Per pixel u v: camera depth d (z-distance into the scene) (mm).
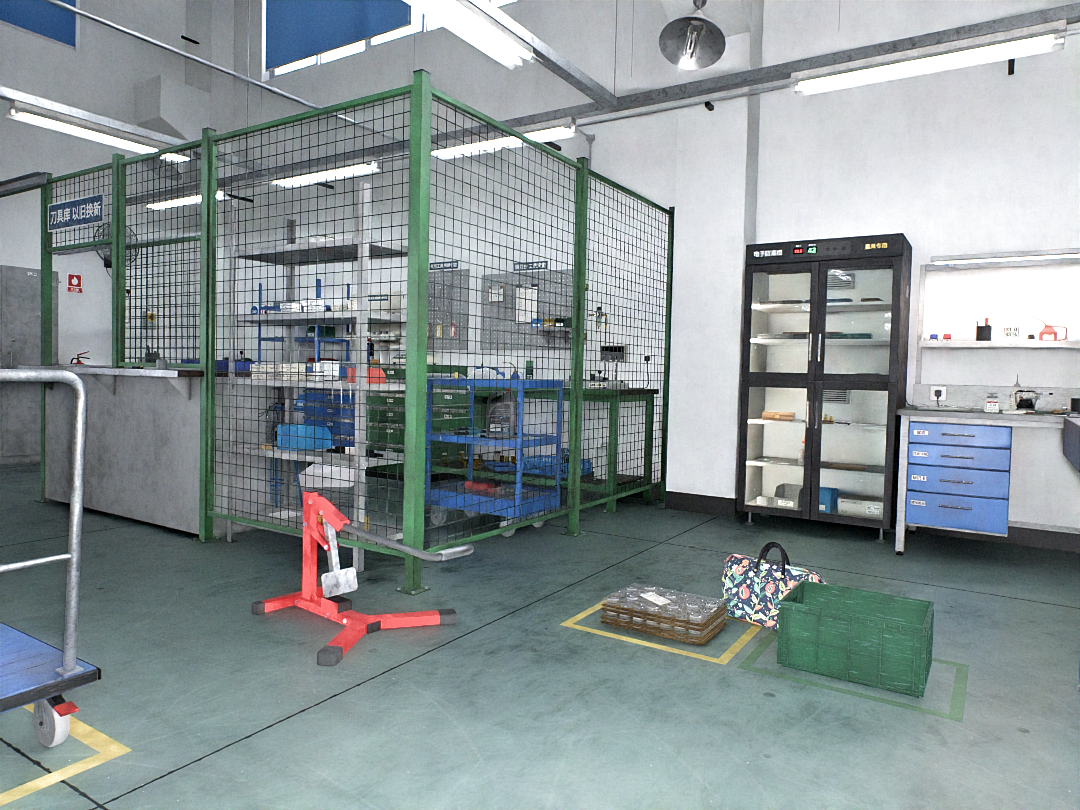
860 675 2268
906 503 3941
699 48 4746
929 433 3876
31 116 4717
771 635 2685
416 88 3035
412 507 3087
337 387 3430
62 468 4750
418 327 3057
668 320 5370
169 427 4073
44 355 4851
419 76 3025
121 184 4320
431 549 3204
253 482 4207
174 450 4050
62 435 4743
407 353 3104
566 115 4710
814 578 2681
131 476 4297
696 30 4600
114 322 4361
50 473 4841
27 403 6665
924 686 2233
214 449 3990
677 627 2616
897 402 4210
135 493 4276
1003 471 3704
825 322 4369
